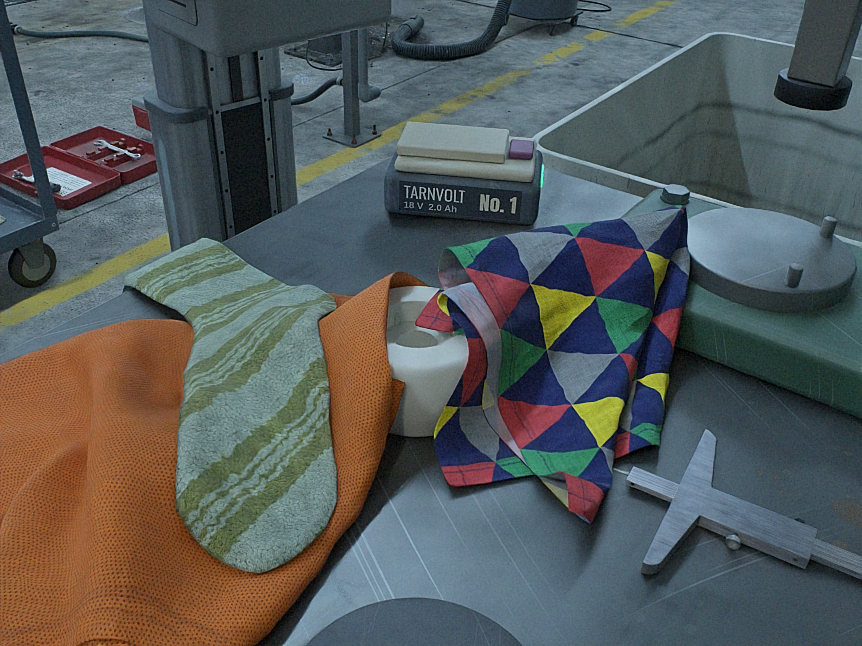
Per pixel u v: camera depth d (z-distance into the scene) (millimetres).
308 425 402
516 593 354
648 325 472
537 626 341
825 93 437
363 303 429
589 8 4670
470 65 3780
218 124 1170
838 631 343
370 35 4064
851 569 360
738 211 546
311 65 3681
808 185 1235
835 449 433
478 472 408
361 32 2801
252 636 320
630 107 1046
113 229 2439
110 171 2662
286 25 962
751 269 485
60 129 3039
